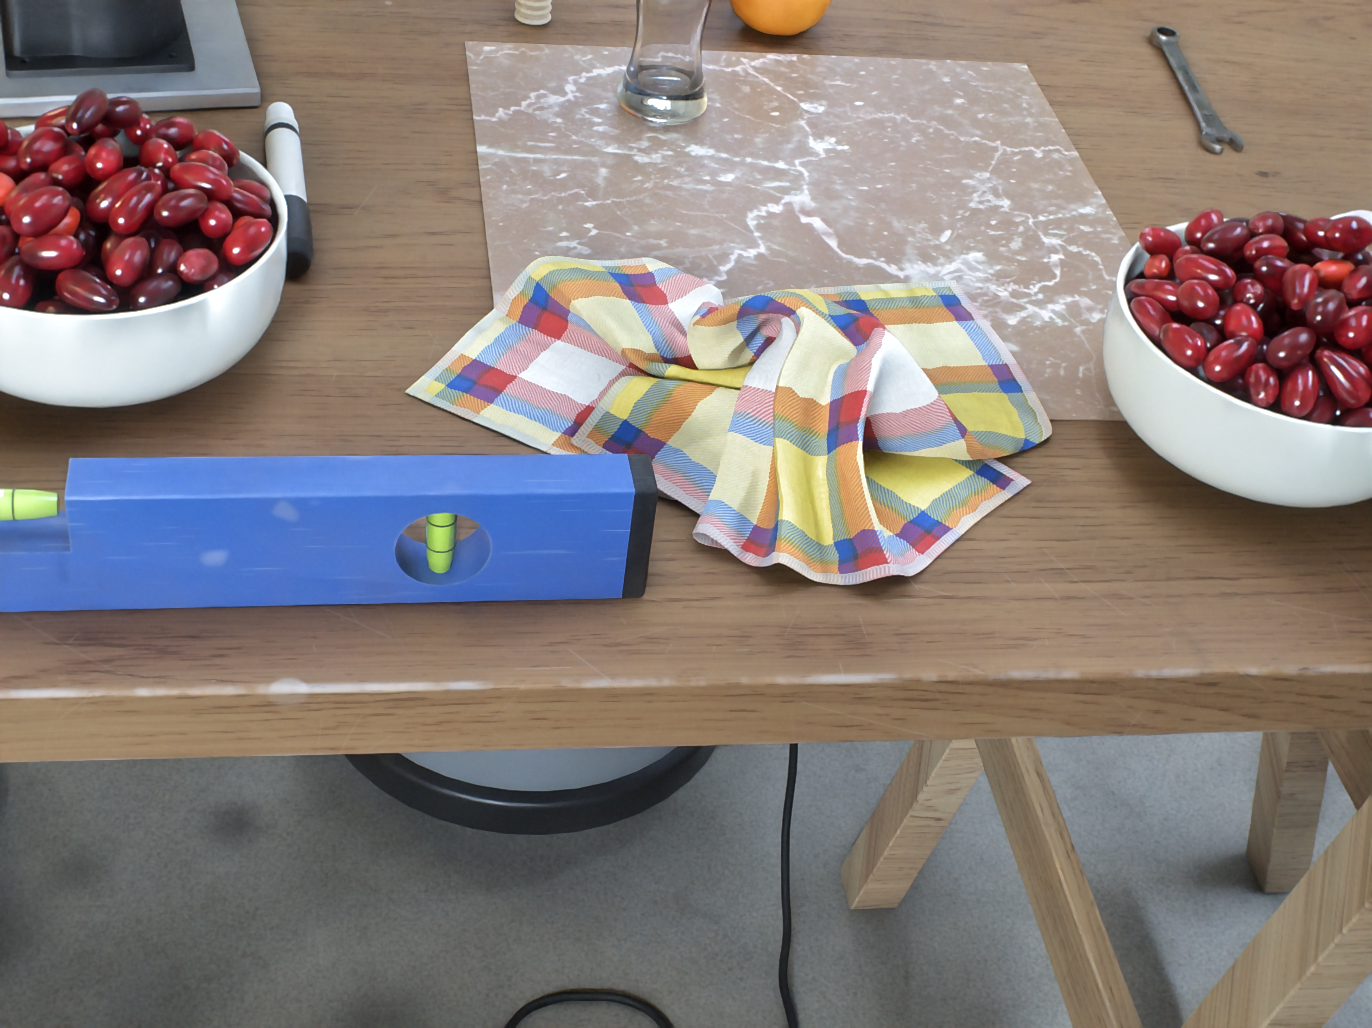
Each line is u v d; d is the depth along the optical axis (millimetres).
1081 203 965
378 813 1567
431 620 681
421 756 1485
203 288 747
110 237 718
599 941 1492
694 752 1543
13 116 915
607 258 877
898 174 968
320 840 1538
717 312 757
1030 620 717
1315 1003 1023
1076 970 1211
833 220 925
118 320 694
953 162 984
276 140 896
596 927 1502
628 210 912
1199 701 715
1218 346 738
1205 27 1151
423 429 766
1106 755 1710
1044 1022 1479
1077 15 1144
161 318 701
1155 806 1669
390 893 1505
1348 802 1698
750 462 751
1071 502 775
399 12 1049
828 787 1643
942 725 705
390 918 1487
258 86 947
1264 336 790
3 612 661
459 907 1502
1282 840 1560
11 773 1557
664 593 706
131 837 1520
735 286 870
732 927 1516
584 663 673
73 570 653
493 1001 1438
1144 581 742
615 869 1549
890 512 755
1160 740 1733
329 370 789
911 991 1488
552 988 1453
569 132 964
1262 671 710
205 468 652
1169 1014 1498
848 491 725
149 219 723
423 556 692
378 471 661
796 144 980
